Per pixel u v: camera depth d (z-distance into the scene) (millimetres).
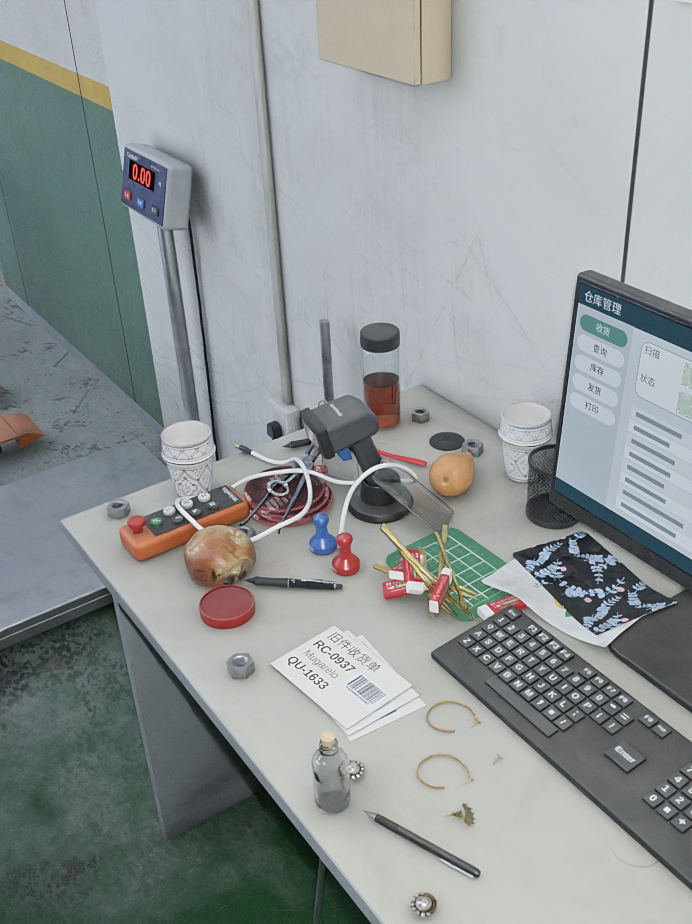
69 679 2428
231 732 1258
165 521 1567
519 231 1596
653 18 1271
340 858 1103
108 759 2221
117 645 2517
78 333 3686
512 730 1238
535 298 1617
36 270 3857
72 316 3677
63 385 3649
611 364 1267
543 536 1549
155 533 1543
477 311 1748
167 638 1402
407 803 1157
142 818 2089
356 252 1999
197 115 2360
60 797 2144
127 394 3459
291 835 2038
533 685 1270
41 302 3947
